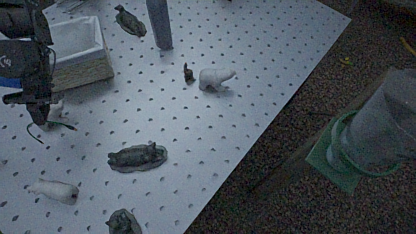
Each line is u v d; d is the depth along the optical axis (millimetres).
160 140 671
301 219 1303
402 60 1916
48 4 1593
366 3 2264
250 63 821
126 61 802
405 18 2172
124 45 836
